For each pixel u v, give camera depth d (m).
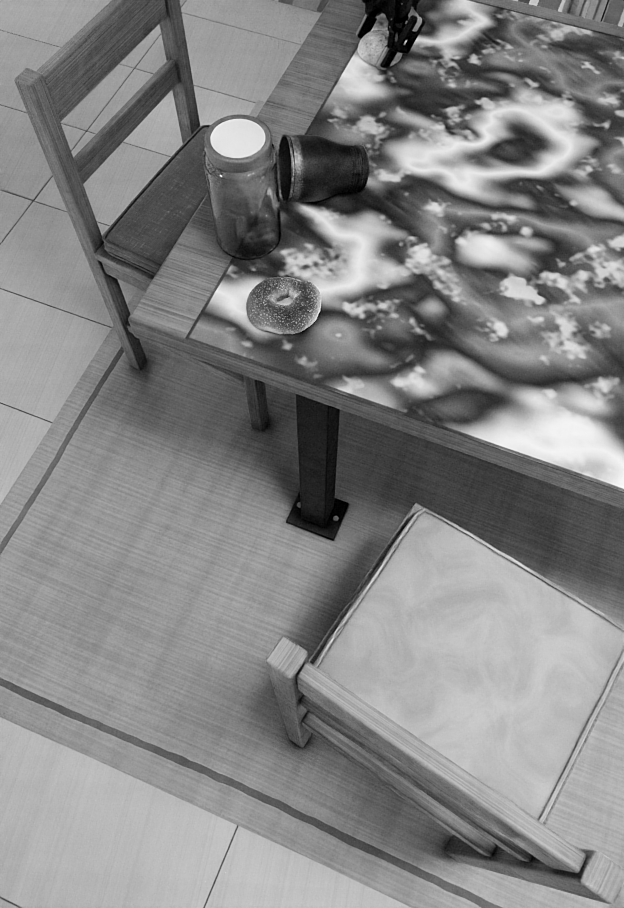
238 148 0.948
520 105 1.243
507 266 1.096
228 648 1.606
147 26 1.363
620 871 0.701
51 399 1.884
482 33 1.323
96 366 1.919
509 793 1.040
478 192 1.159
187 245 1.117
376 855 1.434
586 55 1.296
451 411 0.991
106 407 1.867
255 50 2.456
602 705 1.129
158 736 1.530
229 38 2.482
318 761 1.507
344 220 1.136
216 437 1.829
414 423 0.996
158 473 1.788
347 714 0.783
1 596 1.658
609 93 1.255
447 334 1.044
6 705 1.558
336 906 1.403
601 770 1.499
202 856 1.439
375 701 1.093
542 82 1.267
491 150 1.198
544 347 1.034
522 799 1.037
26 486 1.775
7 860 1.438
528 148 1.200
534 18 1.340
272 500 1.756
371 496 1.760
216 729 1.535
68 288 2.035
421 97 1.252
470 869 1.424
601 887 0.696
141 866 1.432
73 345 1.955
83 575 1.678
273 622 1.630
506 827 0.745
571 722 1.081
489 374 1.016
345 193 1.159
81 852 1.443
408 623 1.143
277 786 1.487
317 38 1.320
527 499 1.755
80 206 1.412
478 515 1.738
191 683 1.575
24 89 1.187
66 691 1.569
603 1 2.551
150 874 1.427
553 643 1.127
